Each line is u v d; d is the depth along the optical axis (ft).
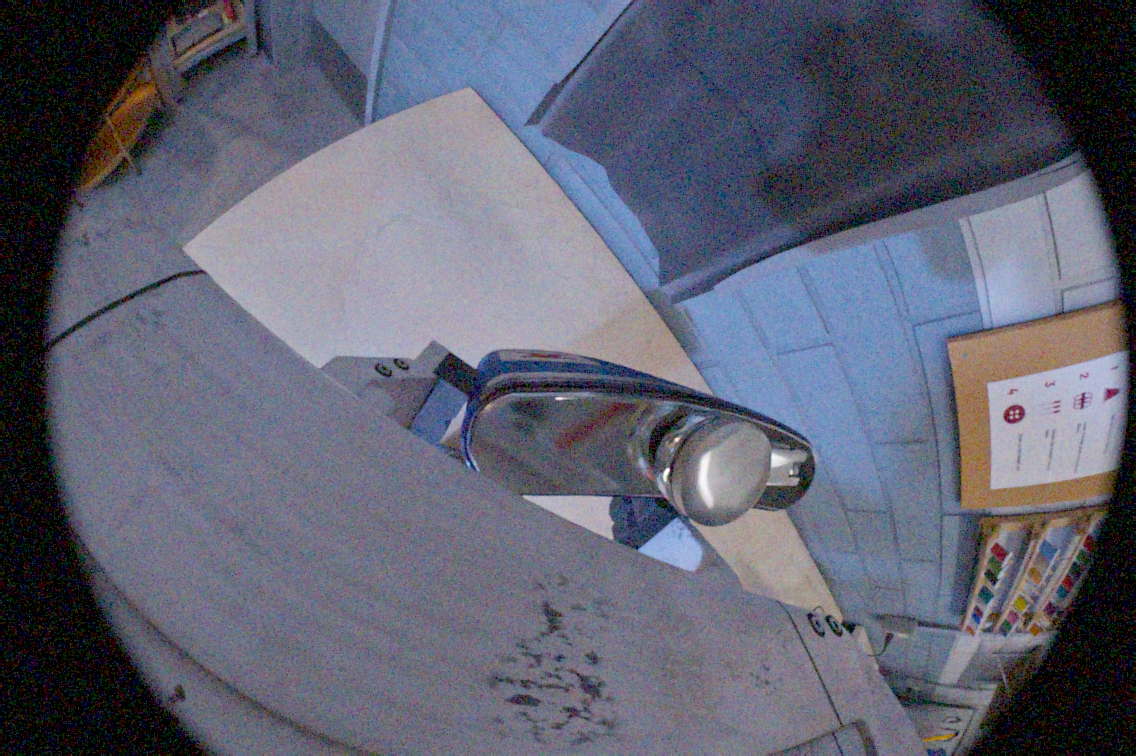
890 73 0.495
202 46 1.598
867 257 1.019
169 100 1.807
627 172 1.217
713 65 0.777
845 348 1.312
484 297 1.471
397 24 1.425
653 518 0.313
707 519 0.213
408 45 1.540
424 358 0.251
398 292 1.293
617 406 0.239
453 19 1.260
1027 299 0.599
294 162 3.036
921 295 0.939
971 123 0.405
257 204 1.000
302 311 1.092
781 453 0.259
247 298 0.975
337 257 1.177
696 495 0.208
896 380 1.205
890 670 3.227
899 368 1.166
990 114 0.345
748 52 0.678
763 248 1.182
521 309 1.548
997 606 1.183
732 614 0.176
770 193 0.981
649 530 0.319
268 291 1.023
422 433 0.263
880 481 1.586
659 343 1.911
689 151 1.026
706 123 0.911
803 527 2.366
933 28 0.317
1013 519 0.912
